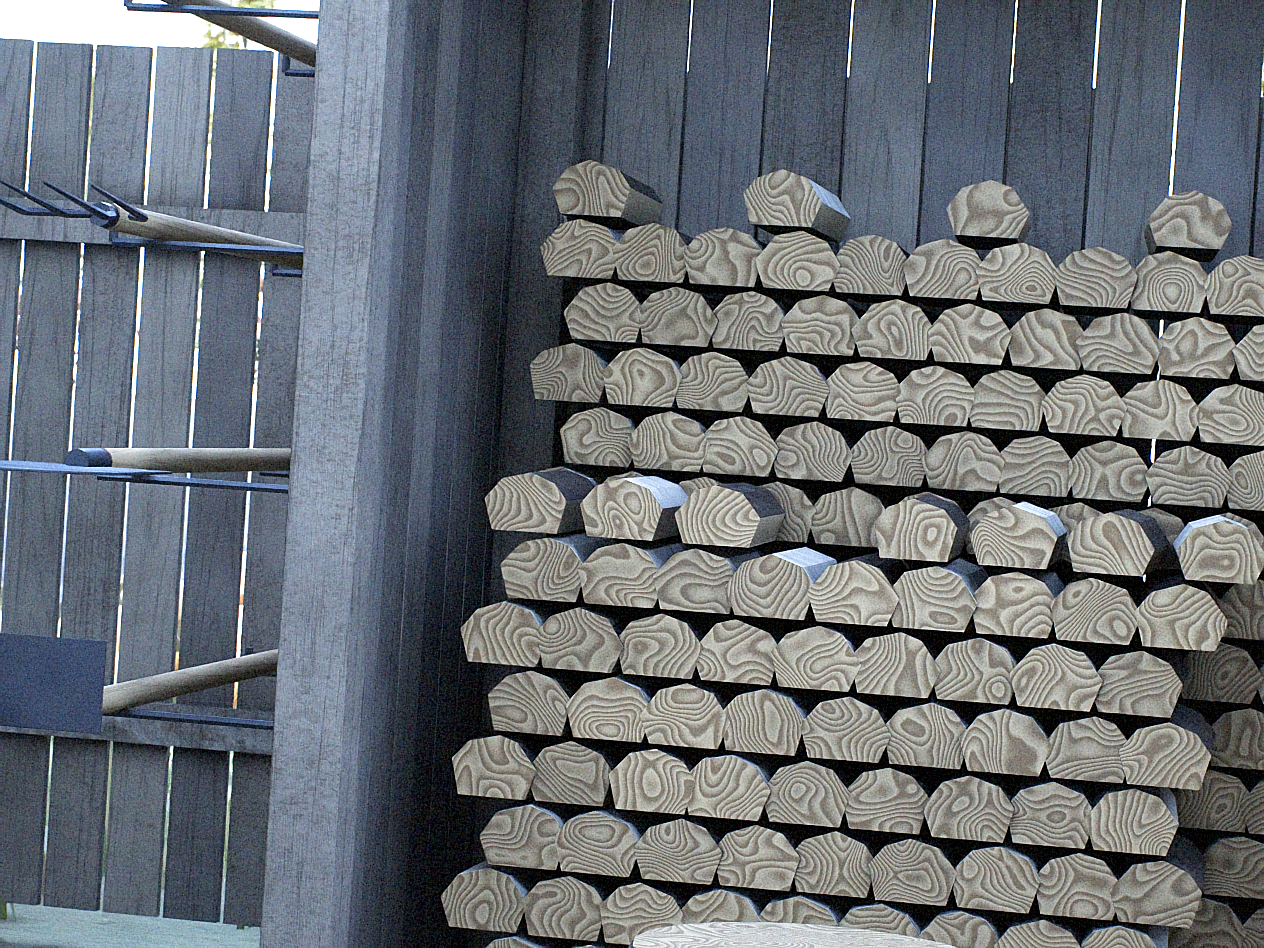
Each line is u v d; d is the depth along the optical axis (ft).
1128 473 14.598
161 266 17.488
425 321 14.548
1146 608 13.480
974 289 14.712
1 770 17.675
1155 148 15.951
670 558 13.869
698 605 13.849
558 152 16.210
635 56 16.428
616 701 13.906
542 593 13.969
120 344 17.534
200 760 17.465
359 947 14.134
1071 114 16.025
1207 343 14.533
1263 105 15.857
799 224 14.864
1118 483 14.607
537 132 16.229
